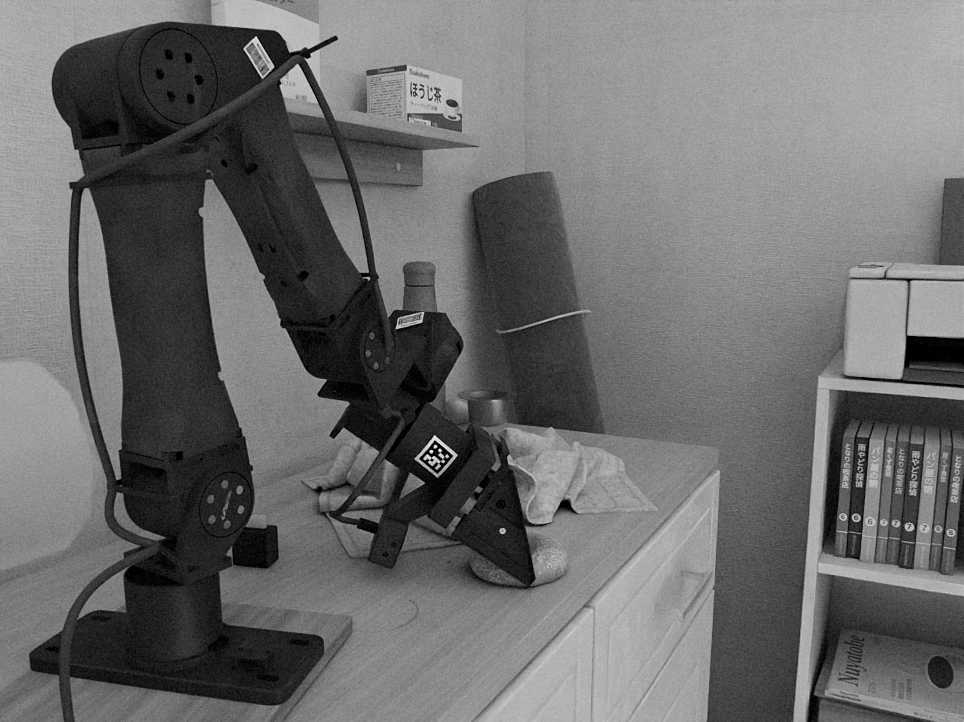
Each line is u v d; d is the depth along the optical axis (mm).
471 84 1410
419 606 675
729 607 1533
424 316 736
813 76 1344
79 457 98
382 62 1184
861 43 1303
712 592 1178
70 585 708
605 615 763
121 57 454
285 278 605
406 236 1271
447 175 1363
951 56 1245
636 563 838
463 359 1453
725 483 1506
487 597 691
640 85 1483
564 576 733
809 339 1404
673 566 970
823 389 1102
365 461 925
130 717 488
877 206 1325
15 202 722
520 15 1552
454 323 1417
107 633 572
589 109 1534
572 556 779
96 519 819
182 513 518
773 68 1372
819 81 1341
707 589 1147
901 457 1102
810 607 1147
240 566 754
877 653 1276
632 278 1539
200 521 518
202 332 522
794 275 1402
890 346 1048
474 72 1416
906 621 1354
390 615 658
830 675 1230
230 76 503
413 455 694
